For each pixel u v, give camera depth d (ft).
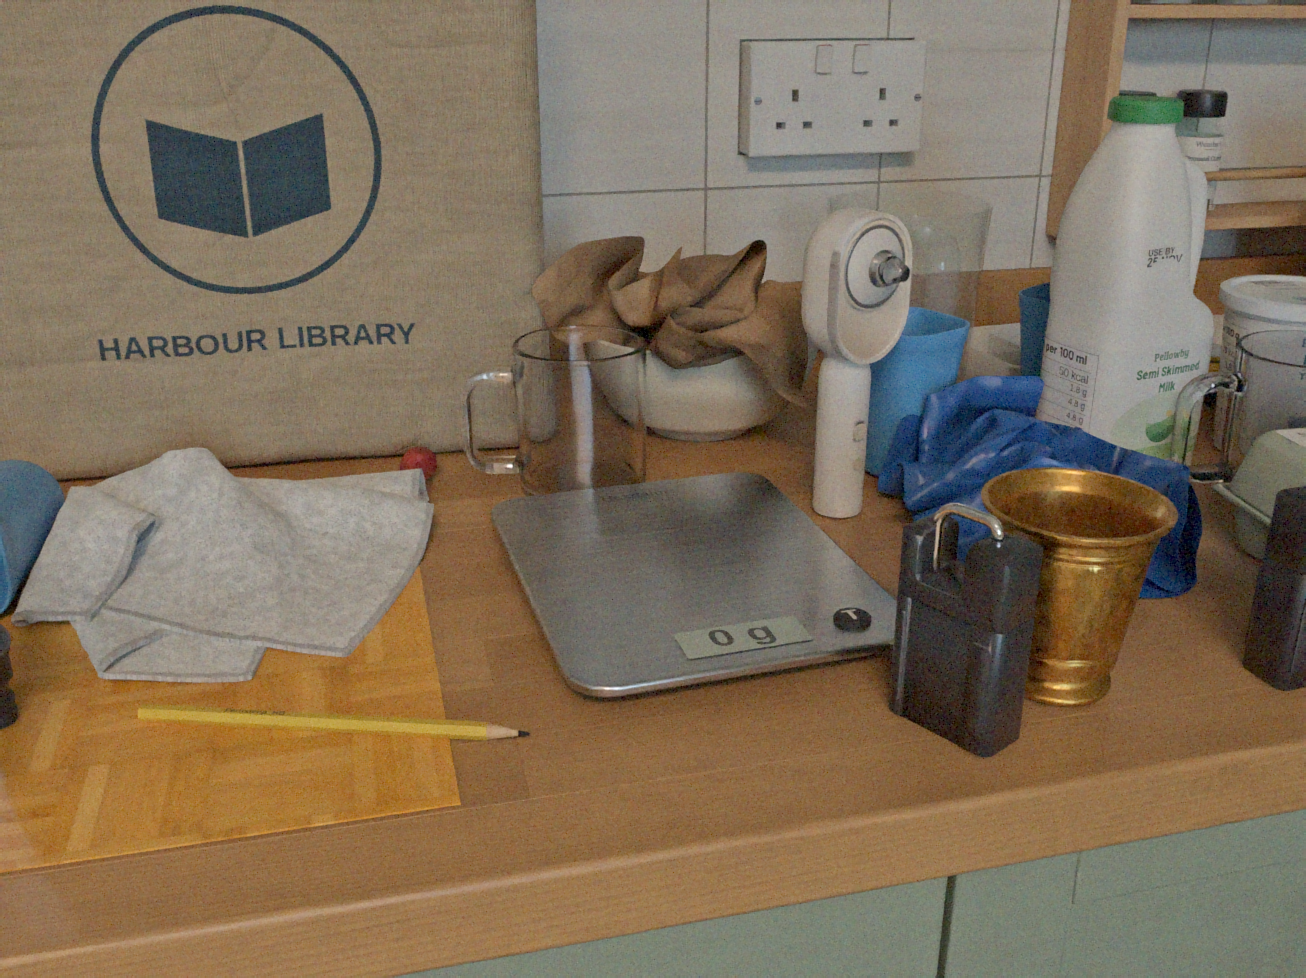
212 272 2.474
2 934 1.372
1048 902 1.885
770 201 3.343
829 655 1.838
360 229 2.523
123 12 2.265
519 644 1.975
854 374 2.316
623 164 3.208
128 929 1.381
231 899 1.427
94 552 2.109
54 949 1.355
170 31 2.285
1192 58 3.498
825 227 2.218
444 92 2.435
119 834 1.526
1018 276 3.573
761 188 3.324
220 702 1.805
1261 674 1.870
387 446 2.689
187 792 1.606
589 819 1.566
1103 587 1.693
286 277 2.528
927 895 1.815
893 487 2.463
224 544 2.140
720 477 2.473
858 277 2.205
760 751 1.703
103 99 2.322
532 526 2.253
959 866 1.638
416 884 1.453
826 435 2.371
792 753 1.698
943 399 2.472
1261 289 2.666
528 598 2.009
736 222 3.341
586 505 2.343
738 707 1.805
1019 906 1.872
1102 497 1.847
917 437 2.518
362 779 1.633
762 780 1.642
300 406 2.622
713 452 2.770
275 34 2.357
